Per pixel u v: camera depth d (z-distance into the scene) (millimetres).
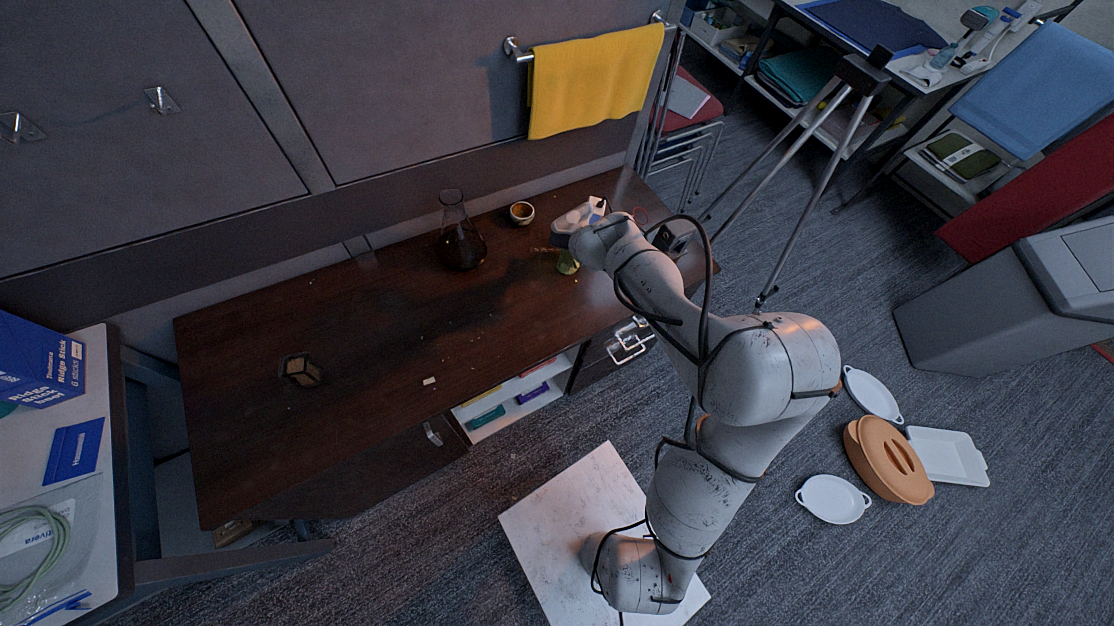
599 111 935
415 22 653
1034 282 1484
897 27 2148
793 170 2635
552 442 1577
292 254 893
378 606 1262
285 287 929
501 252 1049
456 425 1120
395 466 1060
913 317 1963
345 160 782
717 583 1392
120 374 761
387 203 916
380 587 1287
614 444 1599
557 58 769
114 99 540
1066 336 1527
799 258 2232
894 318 2085
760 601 1379
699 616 1338
